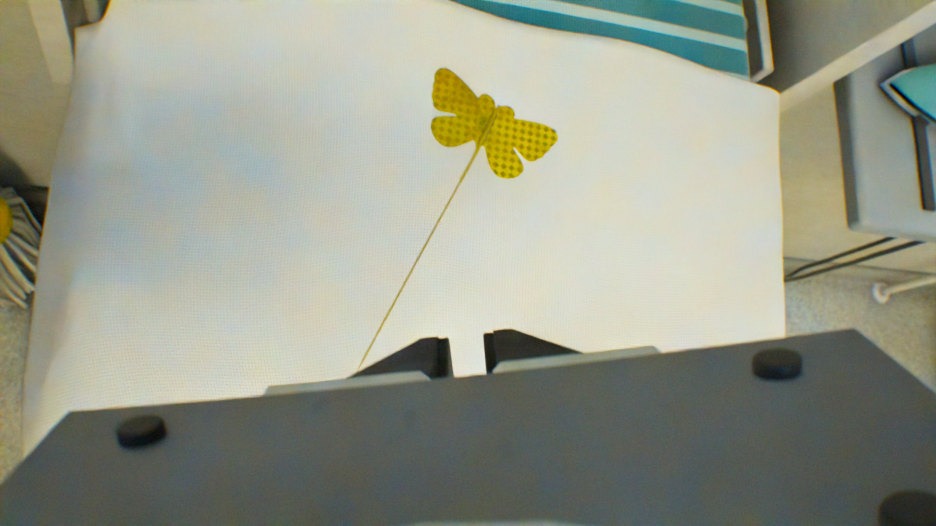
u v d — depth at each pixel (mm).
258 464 93
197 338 365
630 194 437
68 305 352
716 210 450
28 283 1070
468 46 427
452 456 91
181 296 366
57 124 887
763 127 469
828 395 93
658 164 445
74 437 104
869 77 505
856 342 106
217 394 363
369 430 99
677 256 438
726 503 75
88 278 354
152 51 380
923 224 496
